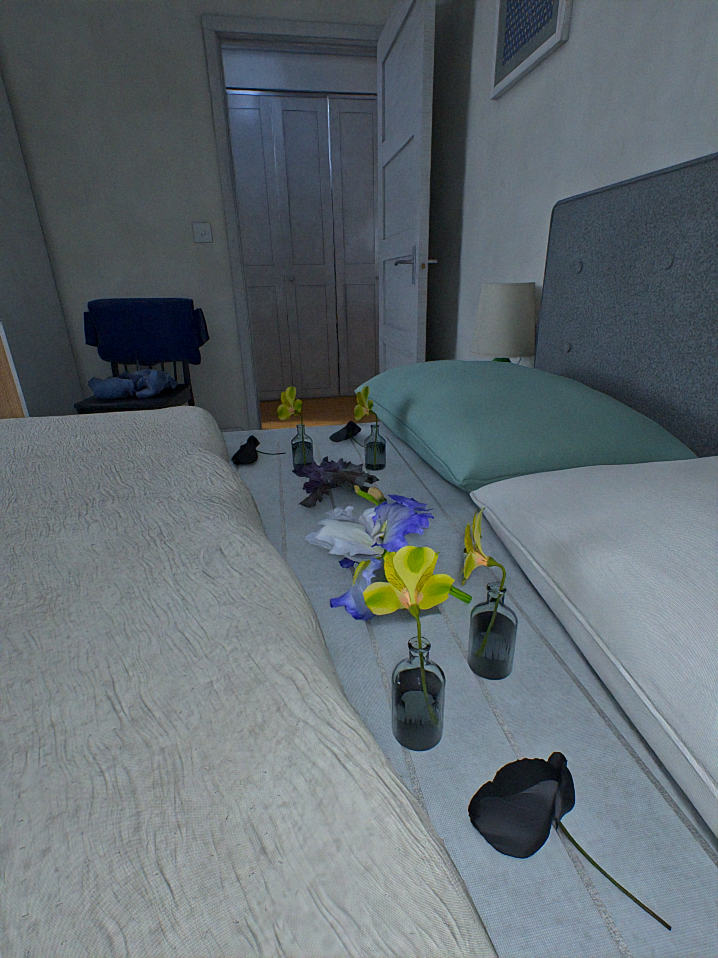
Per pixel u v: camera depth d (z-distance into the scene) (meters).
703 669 0.281
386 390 1.047
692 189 0.825
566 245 1.173
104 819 0.277
